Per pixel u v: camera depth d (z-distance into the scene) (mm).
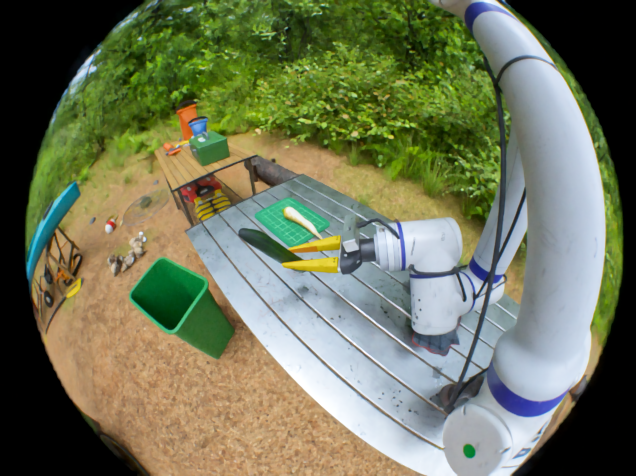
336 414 324
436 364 391
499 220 169
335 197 846
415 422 300
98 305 1043
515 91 105
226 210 767
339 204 815
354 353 420
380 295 533
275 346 424
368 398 348
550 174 97
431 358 403
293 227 702
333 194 862
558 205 94
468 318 471
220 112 3550
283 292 527
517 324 152
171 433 593
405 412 319
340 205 814
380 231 401
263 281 548
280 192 862
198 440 619
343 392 358
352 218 424
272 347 422
